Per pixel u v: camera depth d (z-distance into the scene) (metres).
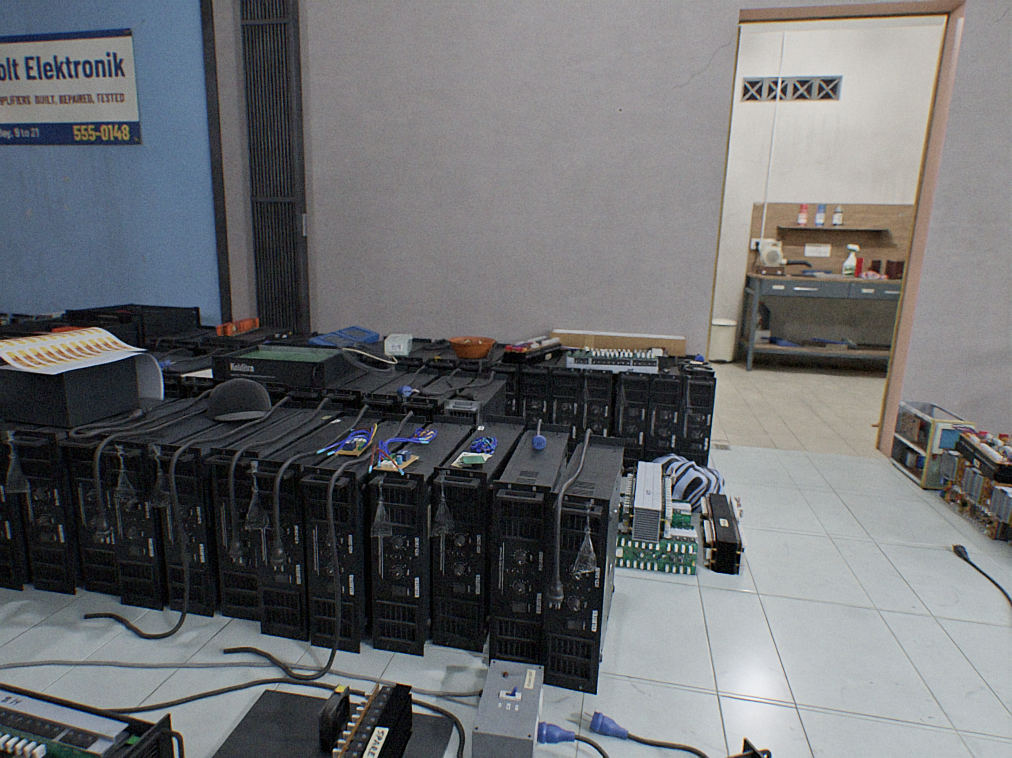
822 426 3.926
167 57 3.738
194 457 1.703
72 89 3.900
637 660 1.666
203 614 1.806
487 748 1.295
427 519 1.619
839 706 1.518
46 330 3.182
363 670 1.599
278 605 1.709
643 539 2.082
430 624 1.692
